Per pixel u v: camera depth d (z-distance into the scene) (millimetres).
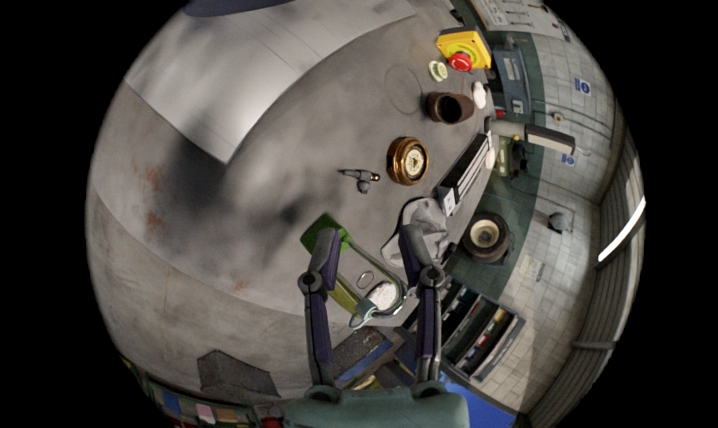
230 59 63
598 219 956
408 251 88
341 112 151
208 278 120
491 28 722
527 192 2197
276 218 151
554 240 1599
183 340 614
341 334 1725
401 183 212
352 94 149
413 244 91
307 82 120
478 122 333
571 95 557
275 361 1272
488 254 1924
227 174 111
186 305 649
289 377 1488
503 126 316
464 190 296
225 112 83
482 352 1584
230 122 88
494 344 1488
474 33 118
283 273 173
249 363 1079
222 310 843
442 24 165
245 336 1001
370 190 207
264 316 1072
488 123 343
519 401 686
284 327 1218
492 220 2094
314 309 64
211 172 101
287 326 1234
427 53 178
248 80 82
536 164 1973
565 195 1638
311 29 85
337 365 1552
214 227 116
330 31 94
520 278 1782
